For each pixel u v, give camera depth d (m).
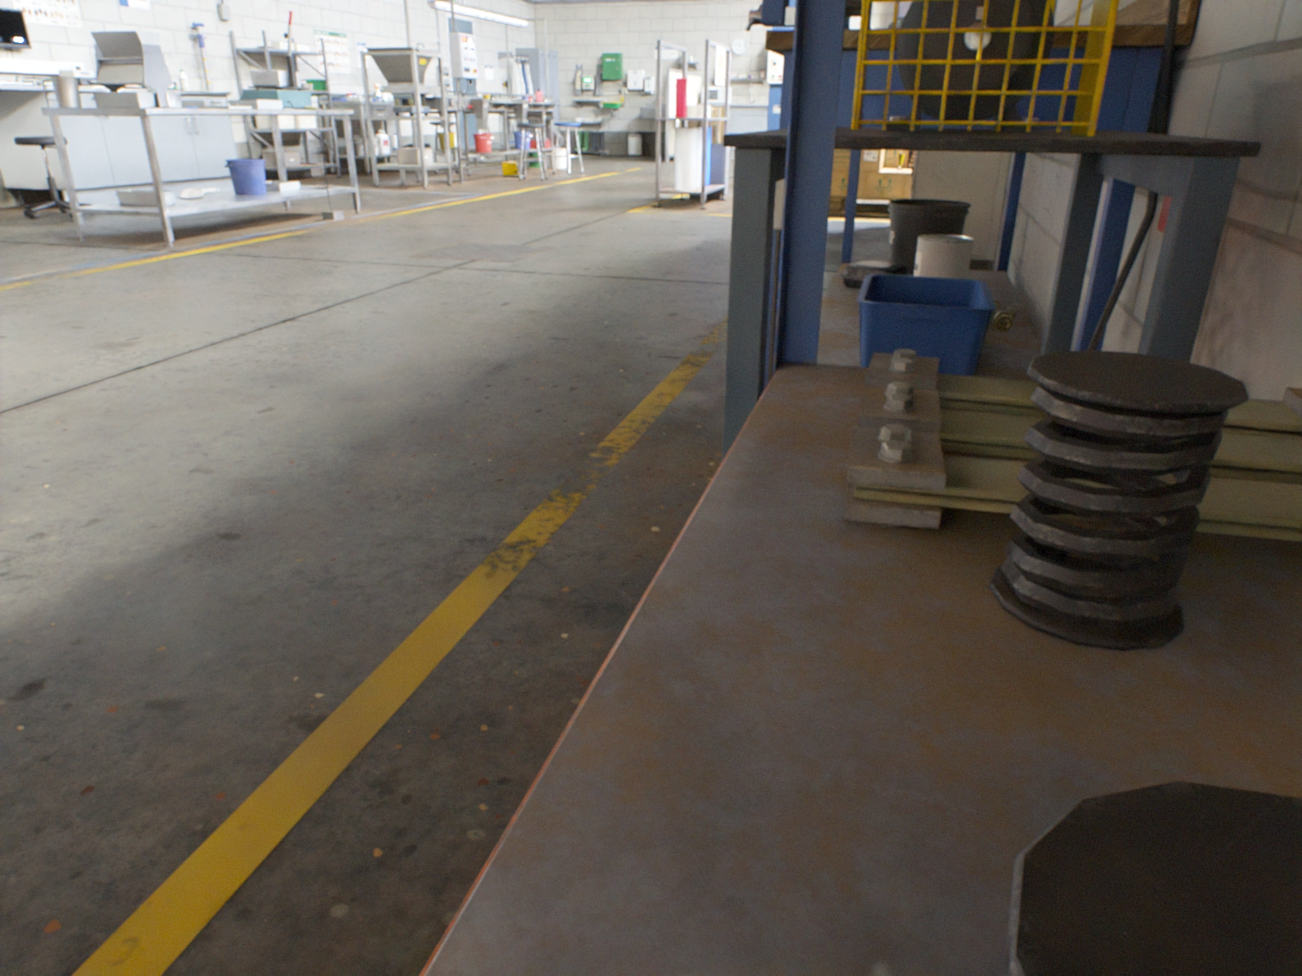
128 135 7.495
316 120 10.781
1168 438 0.341
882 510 0.469
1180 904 0.121
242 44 9.489
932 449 0.487
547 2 16.102
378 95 11.701
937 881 0.261
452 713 1.199
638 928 0.245
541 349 3.036
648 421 2.335
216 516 1.772
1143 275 1.571
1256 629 0.390
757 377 0.981
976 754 0.312
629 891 0.256
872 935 0.243
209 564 1.585
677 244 5.479
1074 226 1.389
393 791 1.061
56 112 5.074
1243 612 0.403
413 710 1.204
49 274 4.323
